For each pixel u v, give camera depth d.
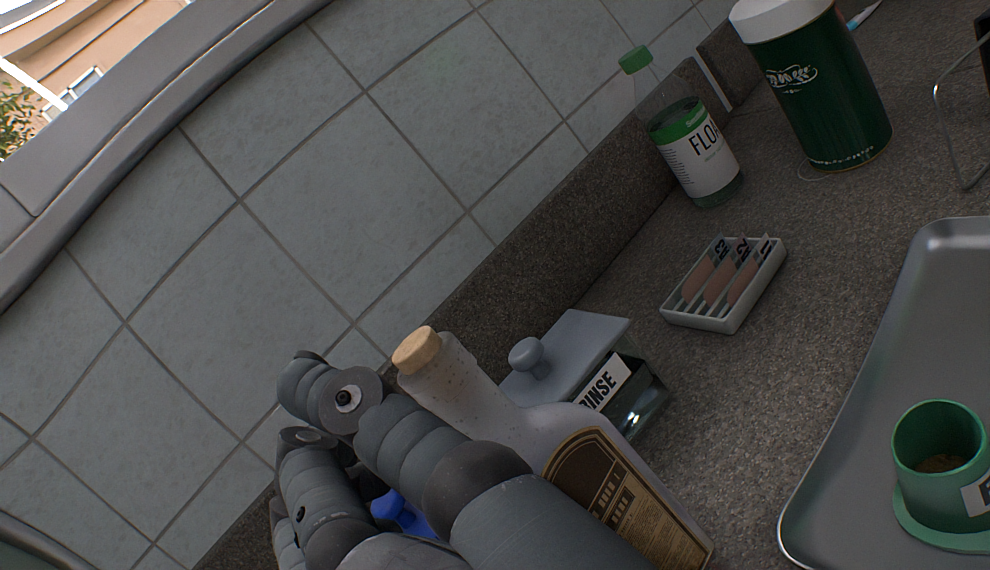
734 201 0.509
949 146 0.270
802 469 0.251
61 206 0.349
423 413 0.111
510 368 0.543
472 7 0.522
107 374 0.394
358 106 0.481
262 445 0.461
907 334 0.252
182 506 0.427
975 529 0.157
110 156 0.367
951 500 0.152
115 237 0.393
